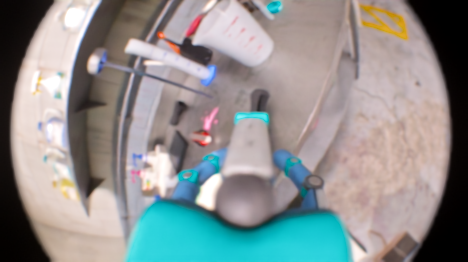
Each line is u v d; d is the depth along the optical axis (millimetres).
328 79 172
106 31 275
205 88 451
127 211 786
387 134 479
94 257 394
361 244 401
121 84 475
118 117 506
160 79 281
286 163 99
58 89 164
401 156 363
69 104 208
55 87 150
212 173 100
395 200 325
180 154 472
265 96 256
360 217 509
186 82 617
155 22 415
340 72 625
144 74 252
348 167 690
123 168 653
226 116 339
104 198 616
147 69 520
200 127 426
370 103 597
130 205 785
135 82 514
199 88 487
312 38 187
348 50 708
